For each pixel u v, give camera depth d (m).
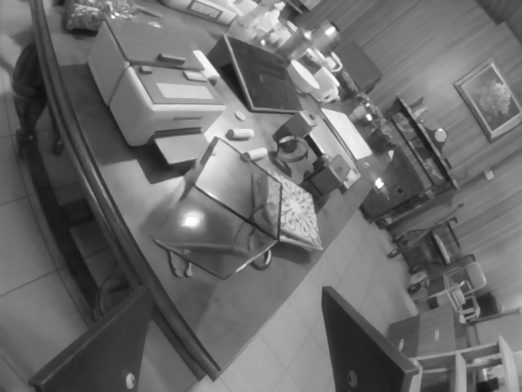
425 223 3.023
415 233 2.992
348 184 0.581
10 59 0.837
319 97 0.840
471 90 2.115
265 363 1.103
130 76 0.212
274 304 0.279
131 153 0.246
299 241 0.328
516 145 1.997
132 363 0.087
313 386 1.206
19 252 0.648
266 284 0.286
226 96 0.437
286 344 1.244
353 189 0.645
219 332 0.218
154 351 0.821
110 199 0.213
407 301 2.668
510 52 1.721
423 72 2.526
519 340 1.445
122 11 0.272
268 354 1.141
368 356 0.069
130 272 0.224
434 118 2.438
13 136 0.767
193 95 0.256
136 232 0.212
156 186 0.249
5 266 0.594
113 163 0.226
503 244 2.498
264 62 0.543
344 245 2.198
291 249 0.348
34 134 0.729
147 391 0.725
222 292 0.242
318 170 0.433
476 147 2.268
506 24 1.622
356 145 0.893
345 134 0.860
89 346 0.060
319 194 0.447
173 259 0.224
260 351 1.122
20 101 0.548
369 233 2.758
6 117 0.762
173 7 0.485
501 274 2.575
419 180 2.409
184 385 0.821
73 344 0.057
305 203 0.369
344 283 1.903
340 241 2.181
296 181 0.452
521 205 2.271
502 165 2.313
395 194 2.582
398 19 2.450
